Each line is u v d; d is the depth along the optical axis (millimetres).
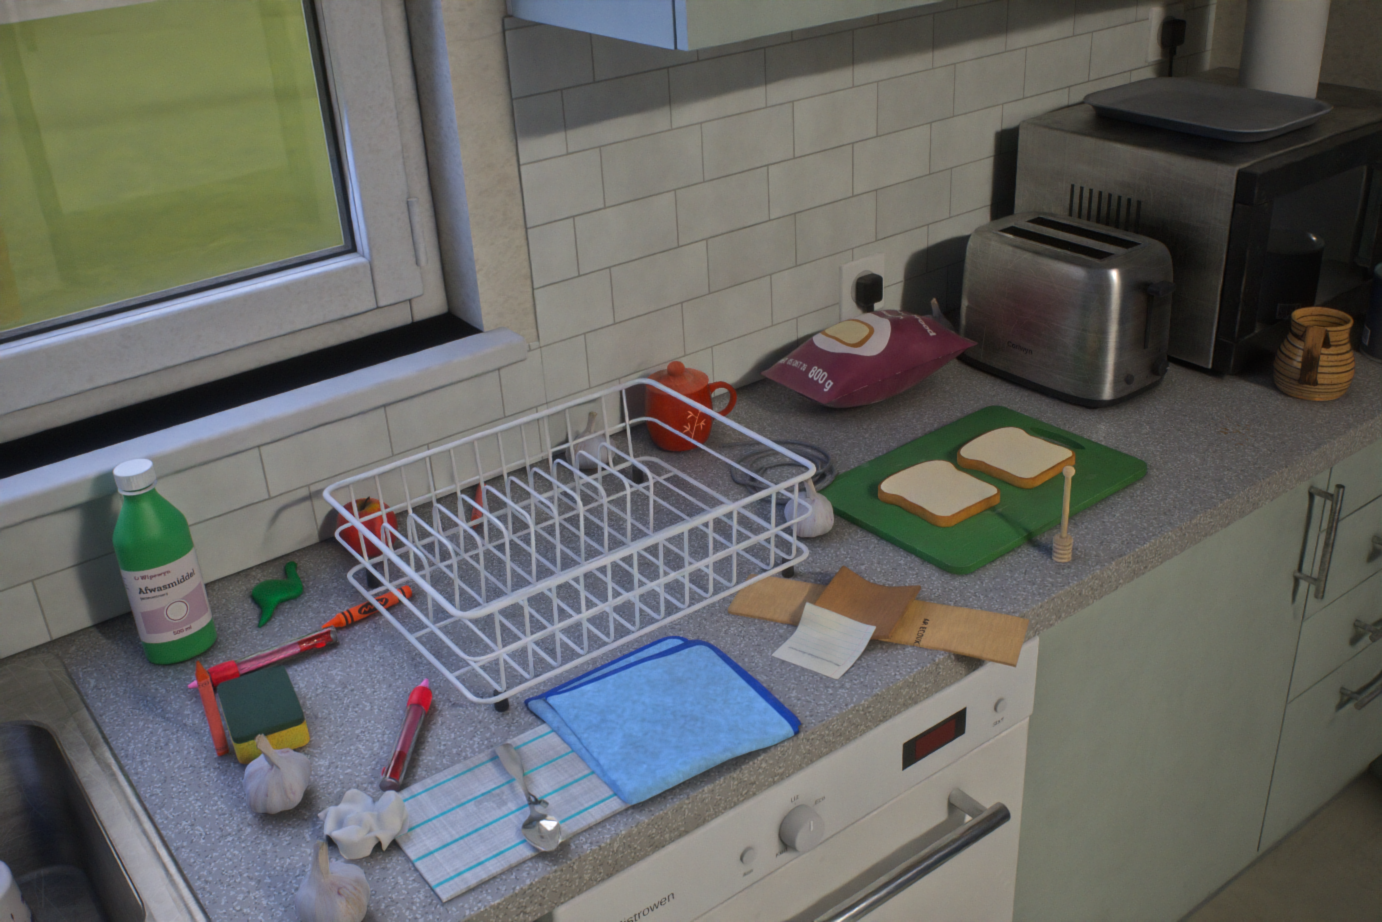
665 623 1334
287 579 1473
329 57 1455
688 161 1680
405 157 1550
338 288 1532
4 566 1346
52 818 1322
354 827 1094
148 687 1322
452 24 1437
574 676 1301
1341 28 2061
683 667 1287
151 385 1464
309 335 1555
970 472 1596
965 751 1391
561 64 1526
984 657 1290
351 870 1030
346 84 1455
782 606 1382
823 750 1233
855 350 1725
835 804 1285
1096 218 1880
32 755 1295
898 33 1815
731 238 1765
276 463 1487
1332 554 1849
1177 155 1744
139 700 1304
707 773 1167
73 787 1234
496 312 1595
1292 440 1646
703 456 1694
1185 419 1711
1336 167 1764
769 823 1233
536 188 1563
